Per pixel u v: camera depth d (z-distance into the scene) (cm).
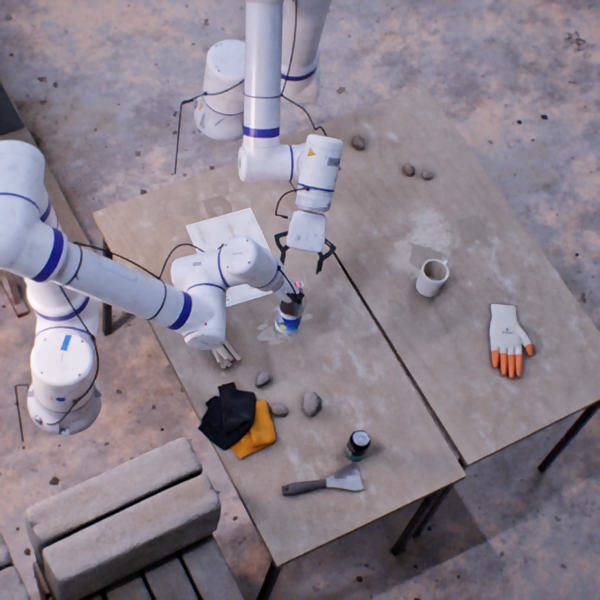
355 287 375.8
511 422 360.3
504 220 394.0
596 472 439.8
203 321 304.0
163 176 474.1
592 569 422.3
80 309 322.9
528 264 387.3
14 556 397.5
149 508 306.8
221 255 307.6
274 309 367.3
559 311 380.6
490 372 367.2
